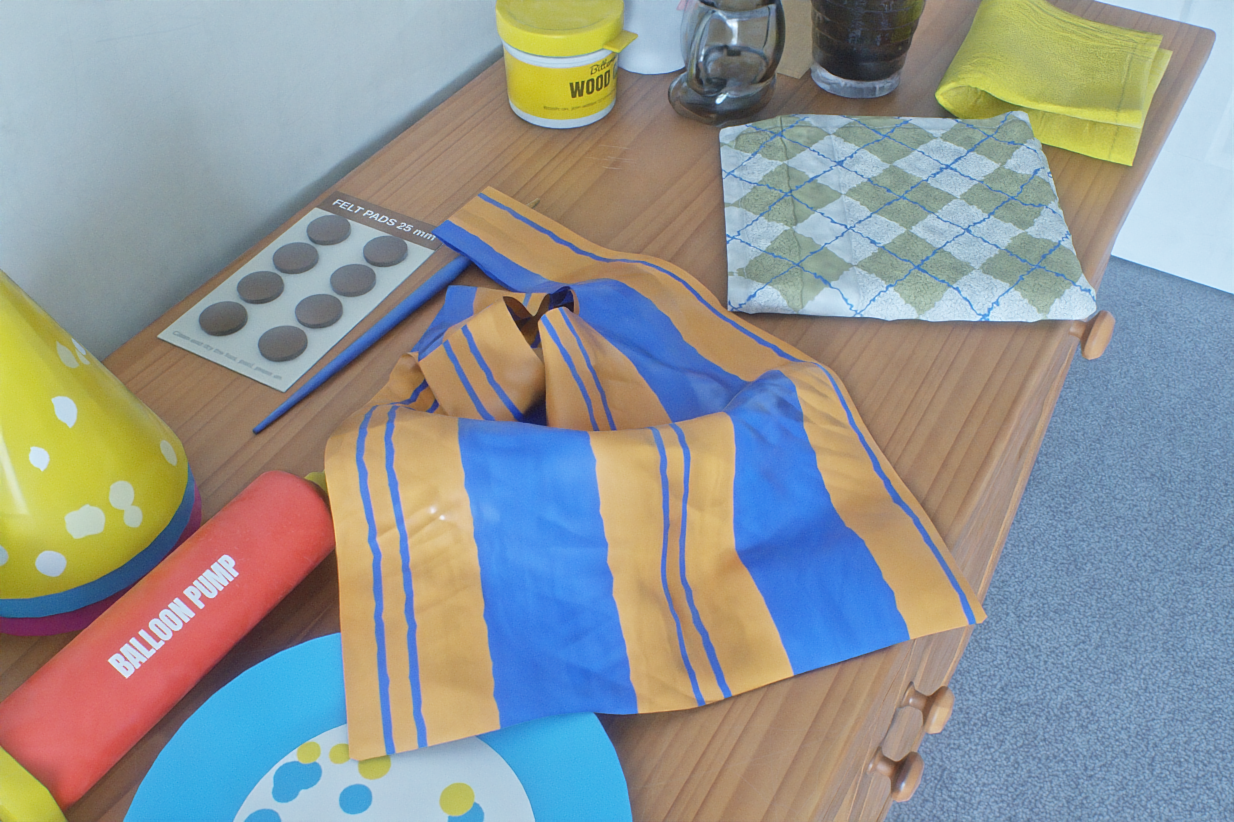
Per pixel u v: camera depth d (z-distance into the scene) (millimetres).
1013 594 1560
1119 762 1395
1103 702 1449
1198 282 1987
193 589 471
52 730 429
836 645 502
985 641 1509
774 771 467
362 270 671
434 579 496
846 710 486
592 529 498
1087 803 1359
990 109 786
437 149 765
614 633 482
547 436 505
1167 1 1754
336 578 530
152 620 460
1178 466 1716
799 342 640
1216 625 1528
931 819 1345
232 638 483
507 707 461
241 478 571
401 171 748
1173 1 1751
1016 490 1154
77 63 576
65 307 624
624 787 440
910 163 727
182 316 650
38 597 495
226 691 467
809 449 569
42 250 599
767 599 512
